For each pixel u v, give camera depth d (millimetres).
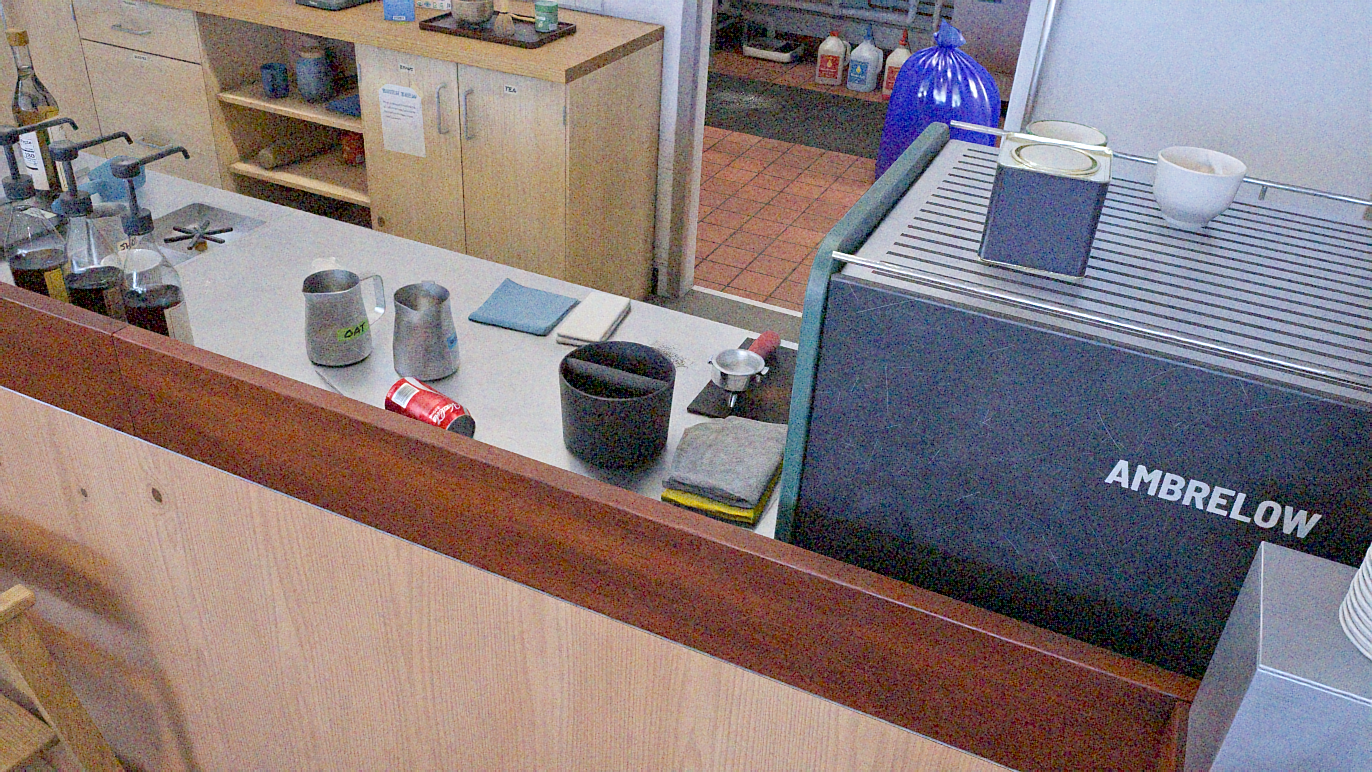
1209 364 899
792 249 4224
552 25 3164
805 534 1152
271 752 1607
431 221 3348
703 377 1595
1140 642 1040
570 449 1410
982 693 997
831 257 1008
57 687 1448
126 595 1576
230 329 1632
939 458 1041
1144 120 2165
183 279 1758
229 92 3545
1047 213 1014
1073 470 988
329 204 3935
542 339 1662
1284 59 2016
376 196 3395
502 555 1189
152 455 1384
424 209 3338
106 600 1608
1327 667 696
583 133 3074
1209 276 1059
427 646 1322
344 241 1914
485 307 1724
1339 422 870
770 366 1621
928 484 1059
